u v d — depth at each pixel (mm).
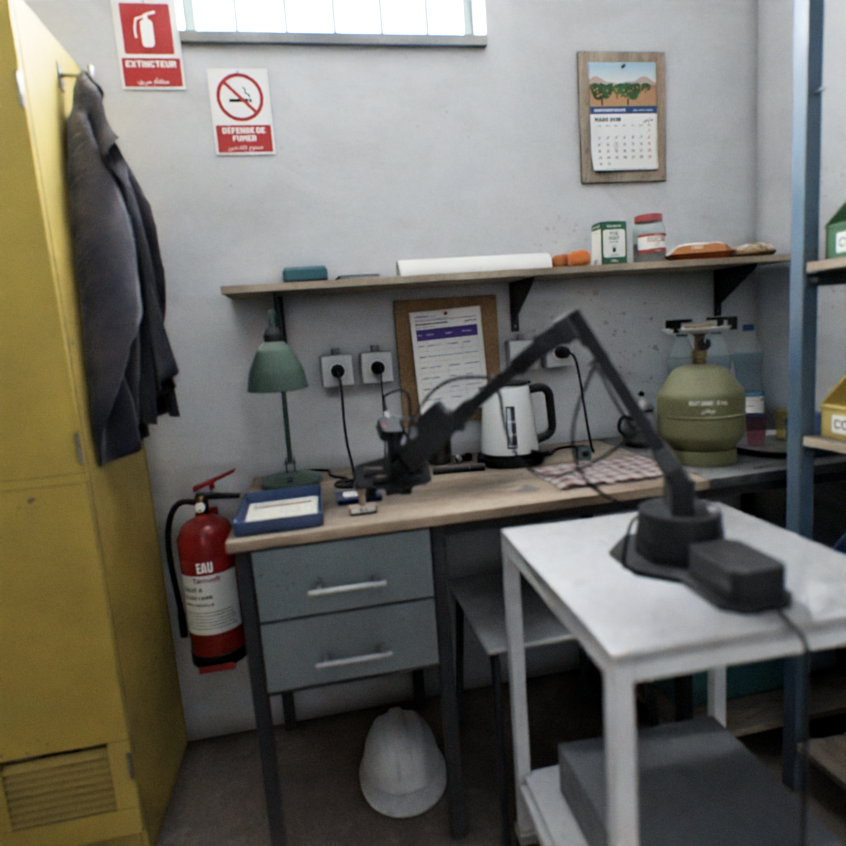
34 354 1138
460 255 1687
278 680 1180
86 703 1242
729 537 1024
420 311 1674
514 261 1590
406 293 1672
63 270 1173
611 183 1743
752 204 1838
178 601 1548
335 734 1704
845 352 1585
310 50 1543
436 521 1197
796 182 1203
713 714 1264
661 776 1046
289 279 1419
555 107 1683
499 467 1540
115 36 1452
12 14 1065
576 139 1707
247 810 1450
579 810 1060
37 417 1153
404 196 1636
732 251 1679
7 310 1119
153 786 1389
